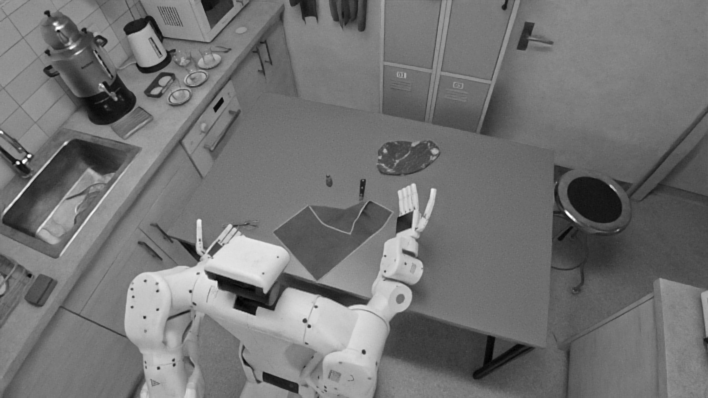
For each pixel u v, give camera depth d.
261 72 2.136
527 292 1.169
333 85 2.528
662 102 1.640
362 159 1.514
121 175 1.405
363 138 1.579
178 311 0.785
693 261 2.010
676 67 1.483
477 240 1.284
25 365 1.098
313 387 0.905
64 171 1.553
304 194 1.430
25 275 1.178
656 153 1.881
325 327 0.684
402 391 1.744
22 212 1.405
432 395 1.726
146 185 1.484
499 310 1.143
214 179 1.494
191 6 1.713
